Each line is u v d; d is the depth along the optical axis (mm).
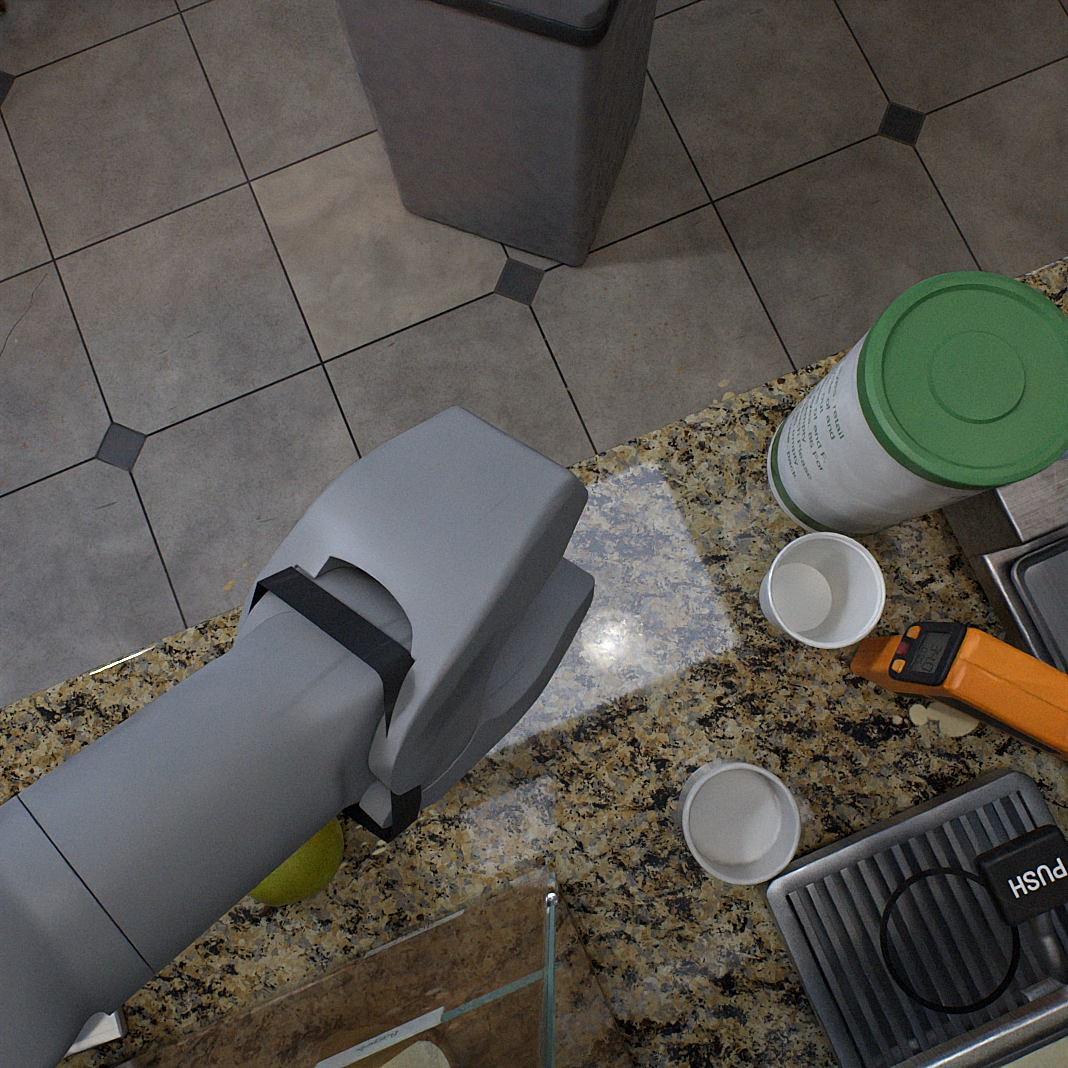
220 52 1690
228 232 1634
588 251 1587
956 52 1664
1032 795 550
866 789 585
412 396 1580
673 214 1624
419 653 265
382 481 294
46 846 220
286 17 1699
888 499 475
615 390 1575
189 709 251
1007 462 411
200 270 1623
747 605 605
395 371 1587
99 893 219
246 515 1552
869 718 592
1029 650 564
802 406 546
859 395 426
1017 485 526
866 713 593
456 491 287
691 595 607
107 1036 561
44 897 214
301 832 259
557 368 1583
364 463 300
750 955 571
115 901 220
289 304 1610
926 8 1679
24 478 1569
